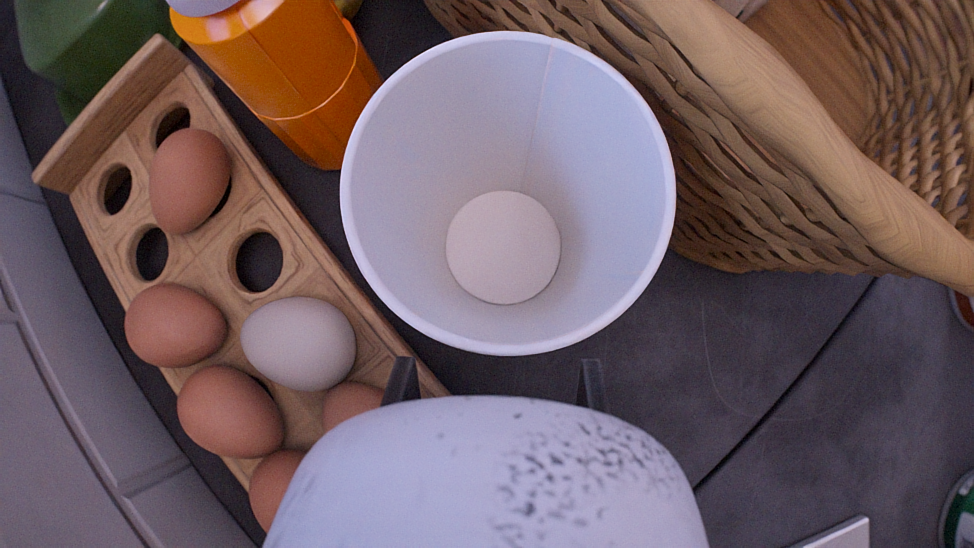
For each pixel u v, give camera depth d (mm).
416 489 57
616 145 148
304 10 139
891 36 228
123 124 231
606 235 172
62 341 214
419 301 138
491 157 210
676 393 249
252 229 228
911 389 246
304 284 224
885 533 235
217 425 181
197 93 245
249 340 190
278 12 129
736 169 134
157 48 211
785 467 243
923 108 206
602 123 147
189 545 199
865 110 259
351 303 222
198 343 196
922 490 237
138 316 186
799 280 255
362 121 124
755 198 141
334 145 221
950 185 149
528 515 53
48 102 276
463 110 163
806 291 254
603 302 129
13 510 124
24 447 148
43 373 186
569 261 225
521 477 58
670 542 54
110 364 242
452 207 240
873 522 236
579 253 209
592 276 169
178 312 192
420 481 58
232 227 228
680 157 164
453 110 160
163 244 262
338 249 260
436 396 217
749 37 93
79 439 182
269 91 161
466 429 66
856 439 243
